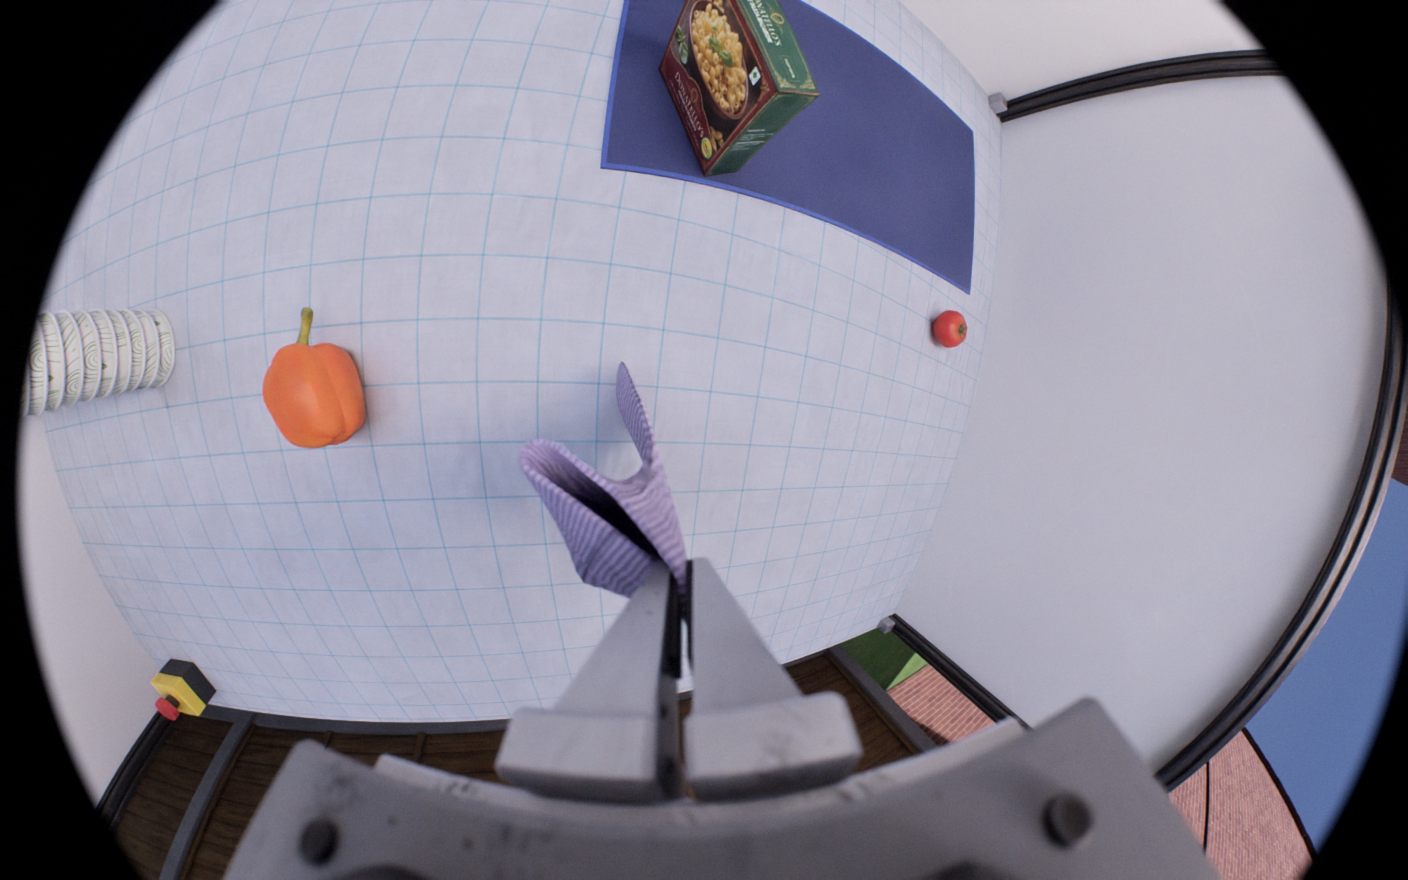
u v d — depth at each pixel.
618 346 0.267
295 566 0.186
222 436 0.116
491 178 0.164
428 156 0.132
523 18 0.095
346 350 0.164
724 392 0.324
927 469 0.528
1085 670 0.309
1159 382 0.224
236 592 0.148
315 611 0.207
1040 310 0.372
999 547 0.482
